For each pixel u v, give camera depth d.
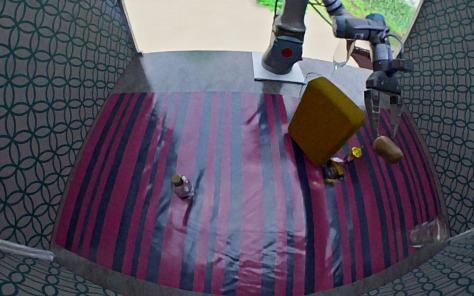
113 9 0.504
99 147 0.452
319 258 0.291
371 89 0.327
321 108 0.327
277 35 0.421
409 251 0.251
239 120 0.505
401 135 0.470
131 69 0.671
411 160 0.408
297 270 0.276
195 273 0.288
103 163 0.424
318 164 0.397
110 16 0.499
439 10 0.245
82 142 0.460
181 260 0.303
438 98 0.369
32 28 0.214
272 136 0.474
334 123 0.309
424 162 0.398
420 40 0.410
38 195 0.277
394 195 0.353
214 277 0.284
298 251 0.297
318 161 0.392
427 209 0.304
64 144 0.383
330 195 0.374
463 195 0.214
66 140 0.391
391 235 0.292
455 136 0.288
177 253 0.311
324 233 0.324
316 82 0.319
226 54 0.710
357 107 0.280
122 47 0.623
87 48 0.430
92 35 0.437
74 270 0.255
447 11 0.206
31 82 0.253
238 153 0.445
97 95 0.519
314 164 0.411
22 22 0.179
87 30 0.408
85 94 0.459
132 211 0.357
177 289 0.267
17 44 0.187
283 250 0.309
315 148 0.388
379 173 0.396
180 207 0.368
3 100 0.181
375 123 0.331
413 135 0.469
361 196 0.364
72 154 0.415
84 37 0.404
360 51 2.710
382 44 0.303
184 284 0.273
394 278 0.222
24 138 0.247
